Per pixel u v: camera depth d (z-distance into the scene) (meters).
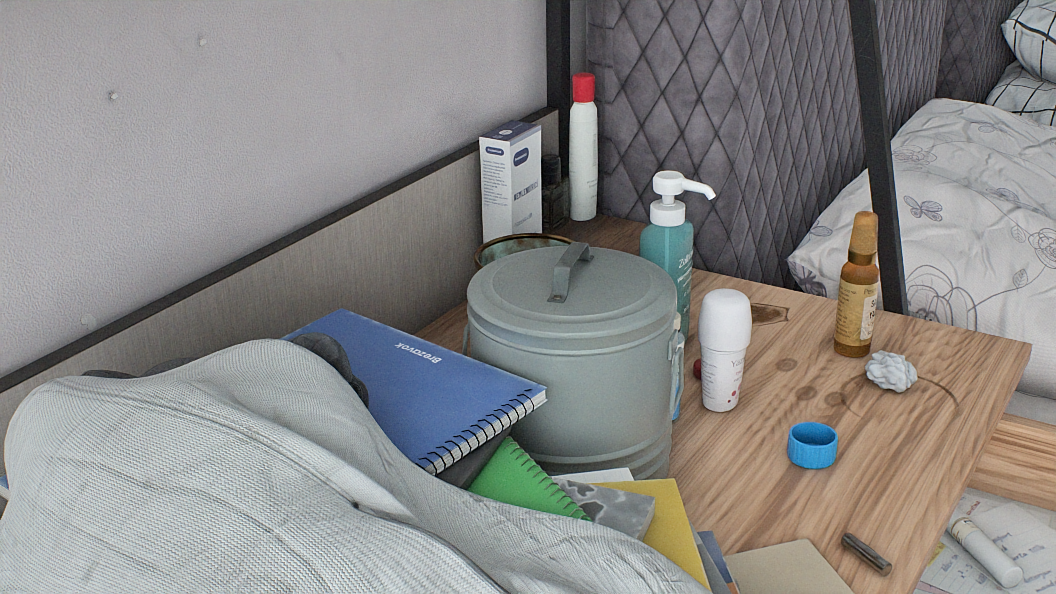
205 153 0.946
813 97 1.506
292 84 1.014
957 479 0.956
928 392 1.079
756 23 1.311
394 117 1.144
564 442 0.890
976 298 1.351
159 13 0.877
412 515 0.660
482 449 0.802
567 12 1.308
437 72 1.188
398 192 1.122
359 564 0.605
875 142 1.168
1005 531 1.128
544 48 1.352
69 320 0.867
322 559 0.592
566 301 0.884
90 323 0.884
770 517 0.915
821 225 1.443
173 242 0.937
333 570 0.594
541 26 1.336
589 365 0.863
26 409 0.674
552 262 0.947
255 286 0.982
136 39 0.864
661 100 1.326
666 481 0.834
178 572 0.560
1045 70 2.466
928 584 1.065
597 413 0.882
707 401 1.053
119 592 0.558
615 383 0.875
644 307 0.881
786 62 1.405
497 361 0.888
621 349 0.864
